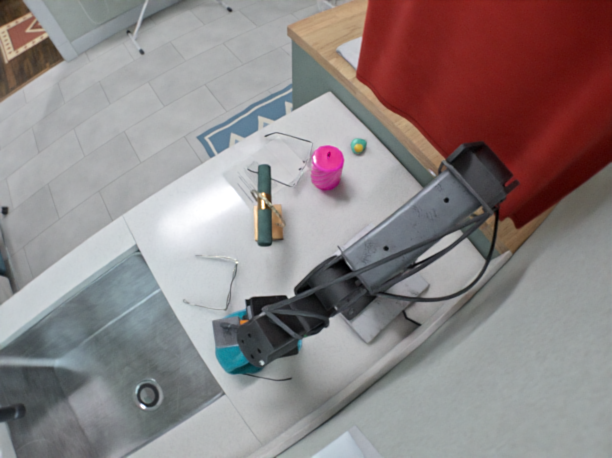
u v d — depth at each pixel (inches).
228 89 82.66
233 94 82.04
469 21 14.98
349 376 26.57
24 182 72.73
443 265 30.05
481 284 25.46
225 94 82.04
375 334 27.20
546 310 11.90
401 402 15.47
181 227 30.92
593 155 14.15
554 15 11.00
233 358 25.19
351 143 33.63
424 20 17.14
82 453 30.72
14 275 59.22
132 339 38.01
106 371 36.43
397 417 13.93
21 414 16.27
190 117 79.36
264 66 85.74
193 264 29.69
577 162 15.18
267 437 24.68
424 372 17.34
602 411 5.25
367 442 13.45
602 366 6.31
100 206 70.56
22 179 73.05
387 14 19.46
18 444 24.41
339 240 30.75
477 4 13.88
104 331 38.18
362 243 16.08
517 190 18.87
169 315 39.25
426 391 14.44
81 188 72.16
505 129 17.71
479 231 29.11
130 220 31.07
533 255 21.09
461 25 15.62
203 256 29.97
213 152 75.50
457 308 24.77
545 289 13.94
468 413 9.66
